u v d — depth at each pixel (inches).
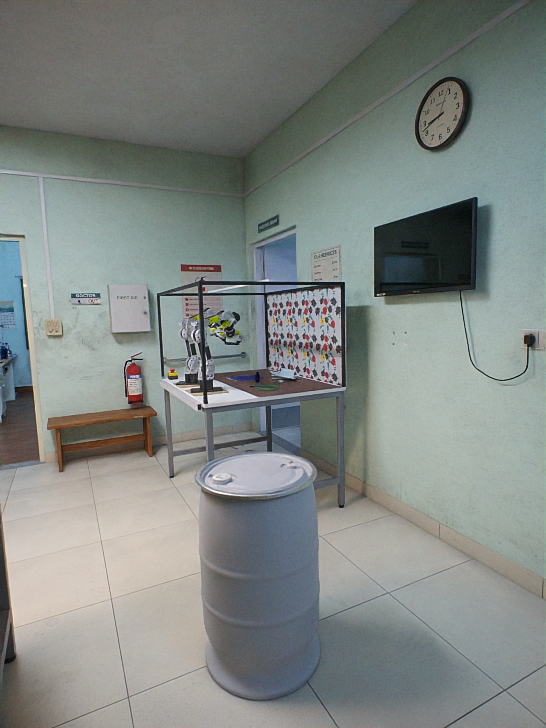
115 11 92.63
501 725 54.02
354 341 121.91
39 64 110.87
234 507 56.47
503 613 73.77
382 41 102.85
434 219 88.73
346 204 120.36
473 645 66.98
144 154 164.93
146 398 173.52
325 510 114.27
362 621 72.91
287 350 140.12
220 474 62.91
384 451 113.82
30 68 112.50
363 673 62.42
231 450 167.63
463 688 59.44
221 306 183.90
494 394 83.06
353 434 125.80
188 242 175.43
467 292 86.79
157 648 68.34
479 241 83.44
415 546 95.52
